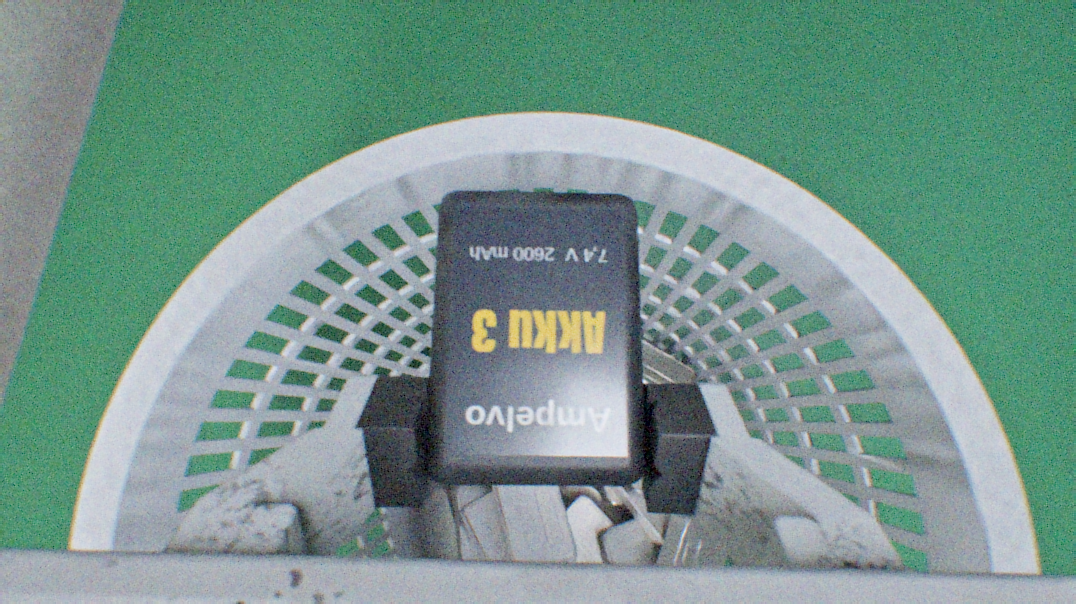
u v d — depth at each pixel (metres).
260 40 0.507
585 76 0.486
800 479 0.084
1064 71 0.464
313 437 0.091
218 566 0.061
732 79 0.479
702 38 0.485
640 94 0.482
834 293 0.198
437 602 0.057
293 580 0.060
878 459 0.220
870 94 0.471
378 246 0.238
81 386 0.478
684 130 0.476
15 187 0.497
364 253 0.479
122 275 0.488
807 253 0.193
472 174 0.210
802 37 0.480
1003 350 0.441
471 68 0.493
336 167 0.201
